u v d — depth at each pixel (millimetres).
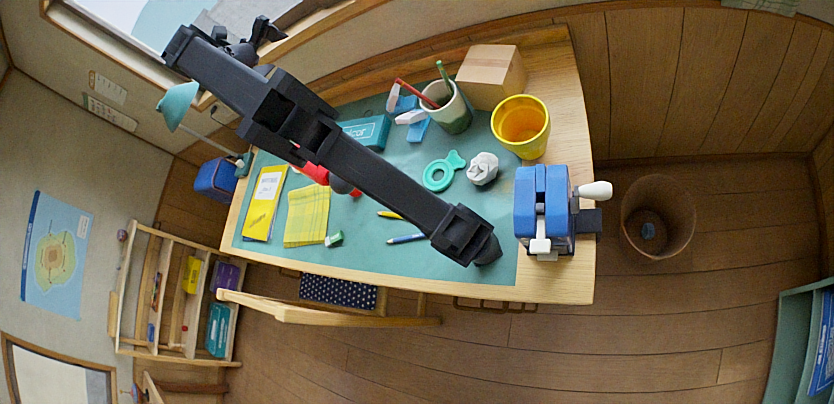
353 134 799
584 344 934
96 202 1333
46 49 605
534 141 460
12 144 709
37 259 881
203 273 1794
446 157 656
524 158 545
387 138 774
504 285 497
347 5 617
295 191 885
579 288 425
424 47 728
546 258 431
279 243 874
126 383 1275
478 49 575
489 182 581
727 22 321
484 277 522
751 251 612
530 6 542
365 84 895
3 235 636
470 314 1232
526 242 415
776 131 477
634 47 538
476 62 565
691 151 822
